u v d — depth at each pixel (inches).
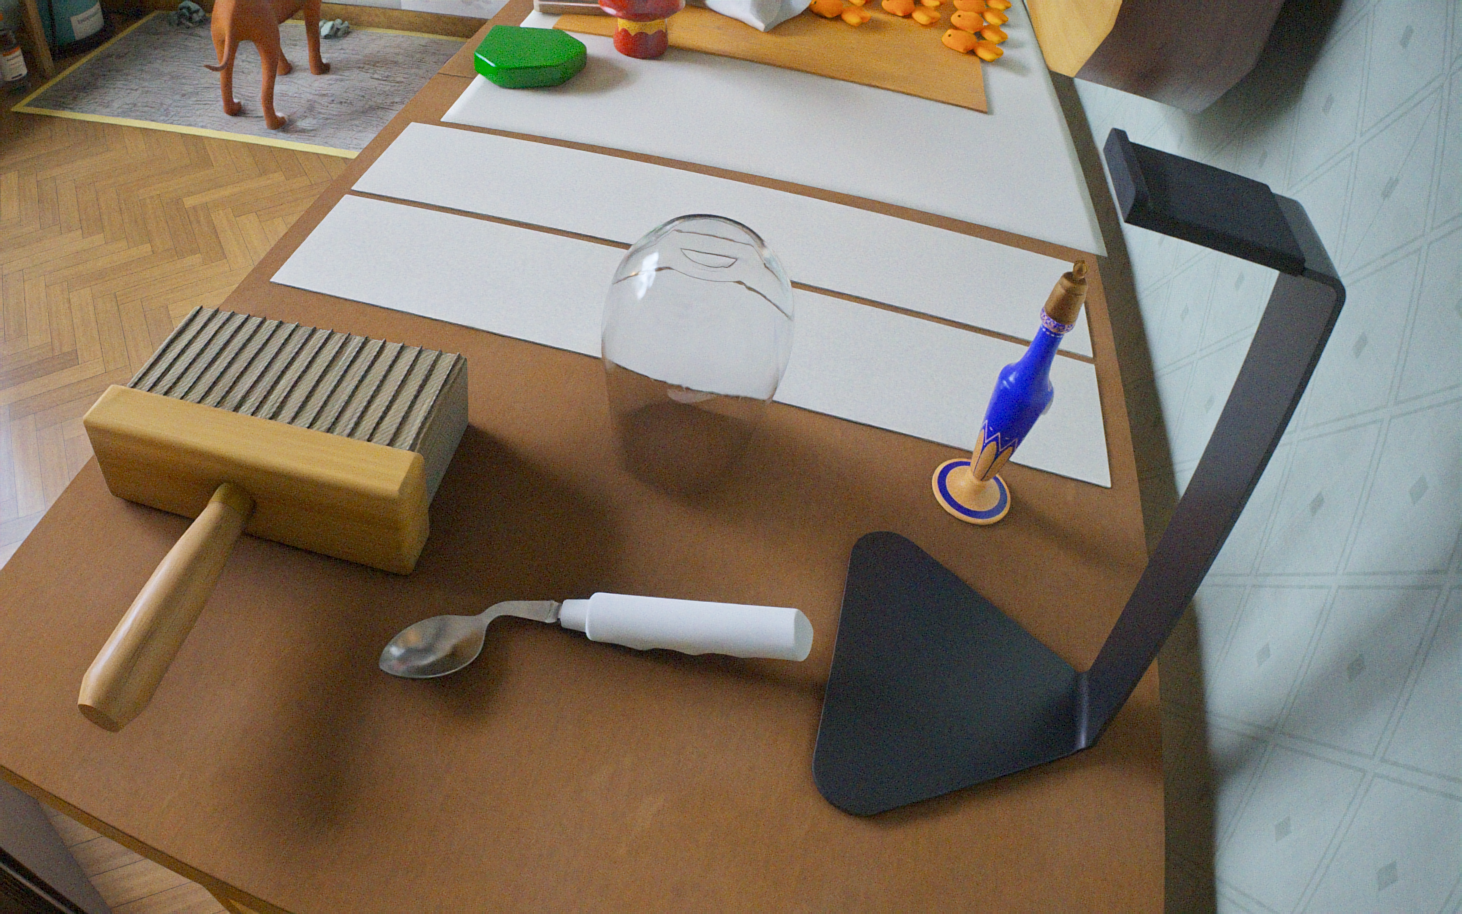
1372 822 9.13
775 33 33.87
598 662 15.74
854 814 13.46
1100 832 12.87
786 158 27.29
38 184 87.49
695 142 27.91
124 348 69.33
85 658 15.79
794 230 24.50
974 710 14.48
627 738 14.72
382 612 16.53
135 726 14.88
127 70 105.64
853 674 15.14
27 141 94.28
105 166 89.17
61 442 62.49
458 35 107.42
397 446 16.65
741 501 18.14
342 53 105.45
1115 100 28.19
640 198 25.59
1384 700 9.75
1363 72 12.83
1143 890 12.06
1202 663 15.61
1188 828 14.09
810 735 14.59
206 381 17.98
